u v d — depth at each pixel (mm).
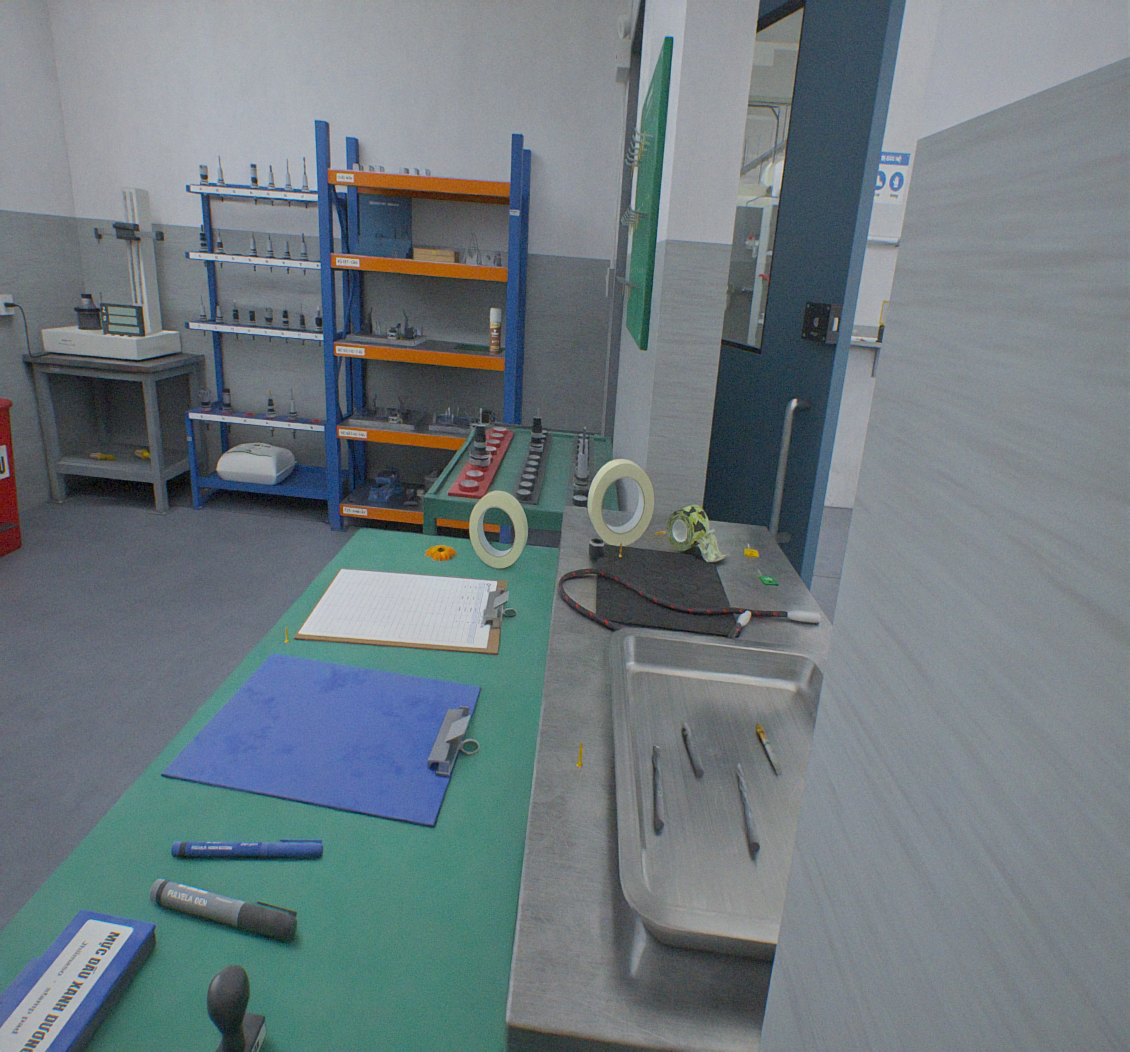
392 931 545
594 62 3563
